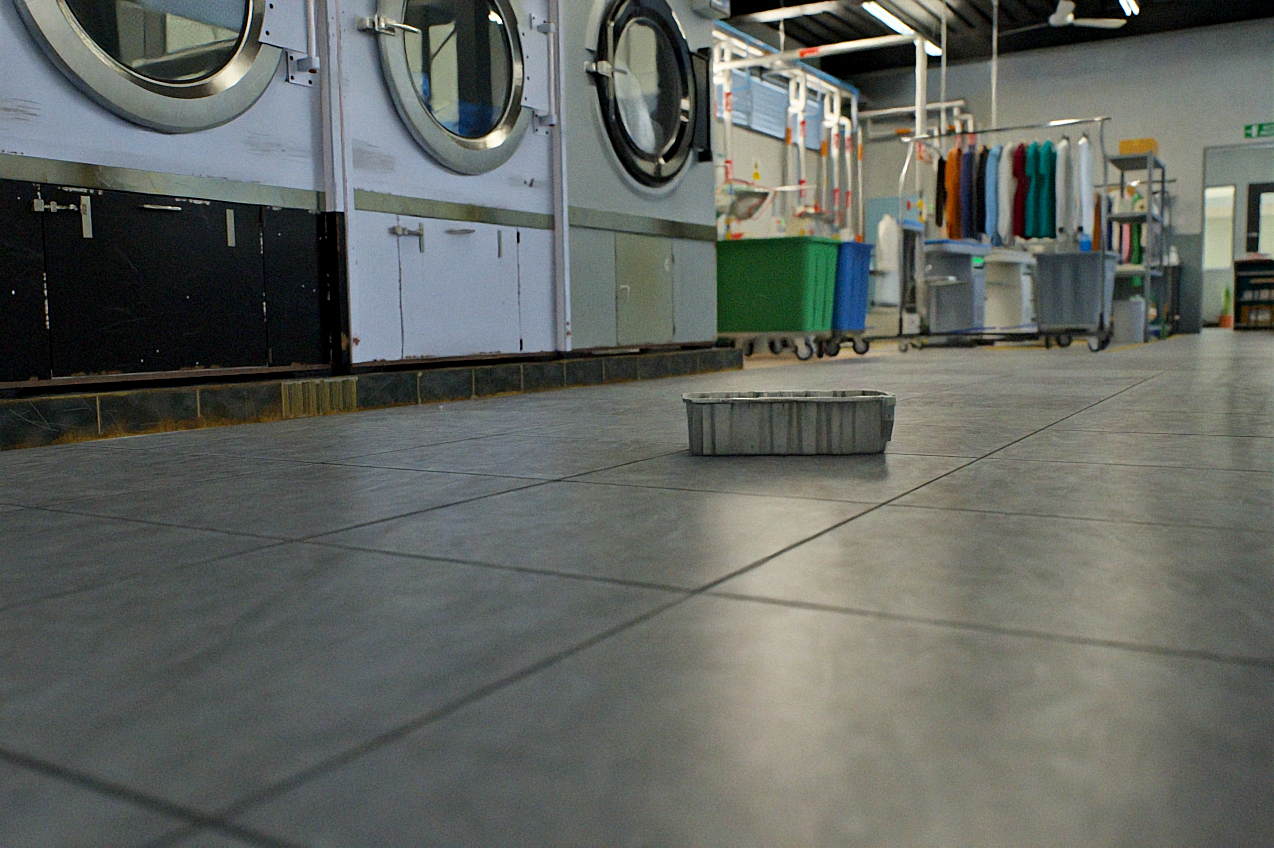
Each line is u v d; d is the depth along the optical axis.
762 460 2.179
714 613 1.051
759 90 12.603
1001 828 0.601
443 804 0.644
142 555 1.369
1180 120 13.026
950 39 13.124
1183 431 2.566
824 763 0.693
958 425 2.799
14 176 2.665
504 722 0.774
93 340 2.857
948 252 9.112
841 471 2.004
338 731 0.763
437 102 4.485
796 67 12.229
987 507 1.603
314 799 0.654
